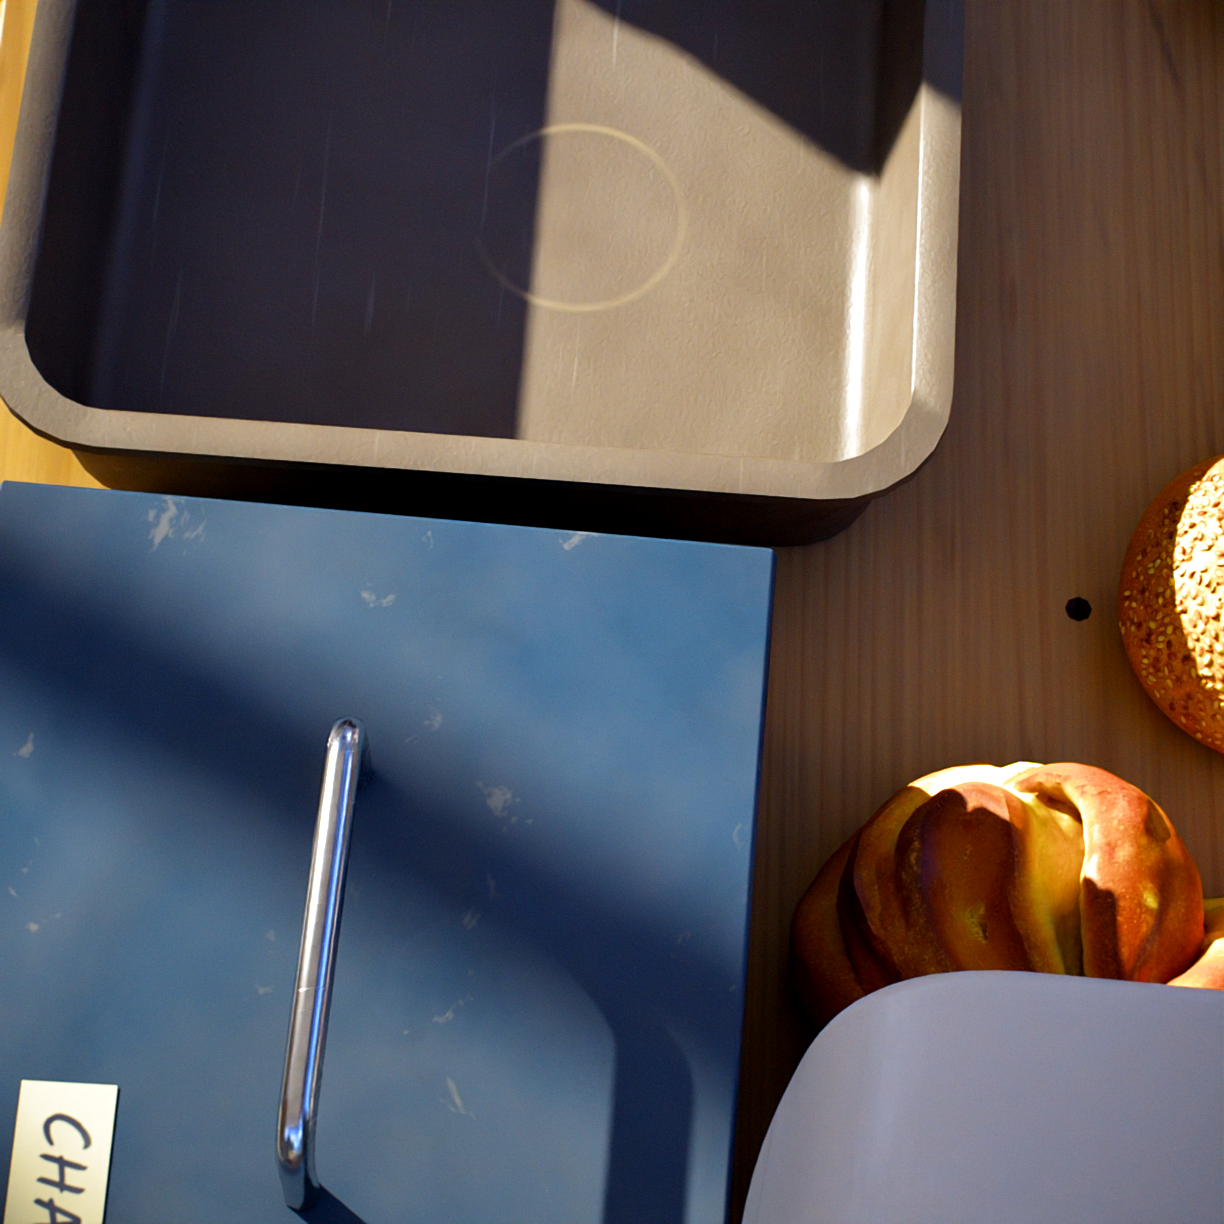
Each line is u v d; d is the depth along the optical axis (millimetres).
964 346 810
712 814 668
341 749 635
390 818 665
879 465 734
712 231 816
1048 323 813
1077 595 784
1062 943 711
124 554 687
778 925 748
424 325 803
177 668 677
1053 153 833
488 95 830
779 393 799
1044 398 805
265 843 662
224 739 671
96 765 668
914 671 774
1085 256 821
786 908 750
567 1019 649
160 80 829
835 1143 375
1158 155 833
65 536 688
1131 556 767
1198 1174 365
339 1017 648
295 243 811
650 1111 642
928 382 743
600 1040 648
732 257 814
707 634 684
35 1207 631
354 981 651
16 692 674
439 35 837
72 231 776
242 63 832
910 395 742
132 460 754
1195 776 766
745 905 660
